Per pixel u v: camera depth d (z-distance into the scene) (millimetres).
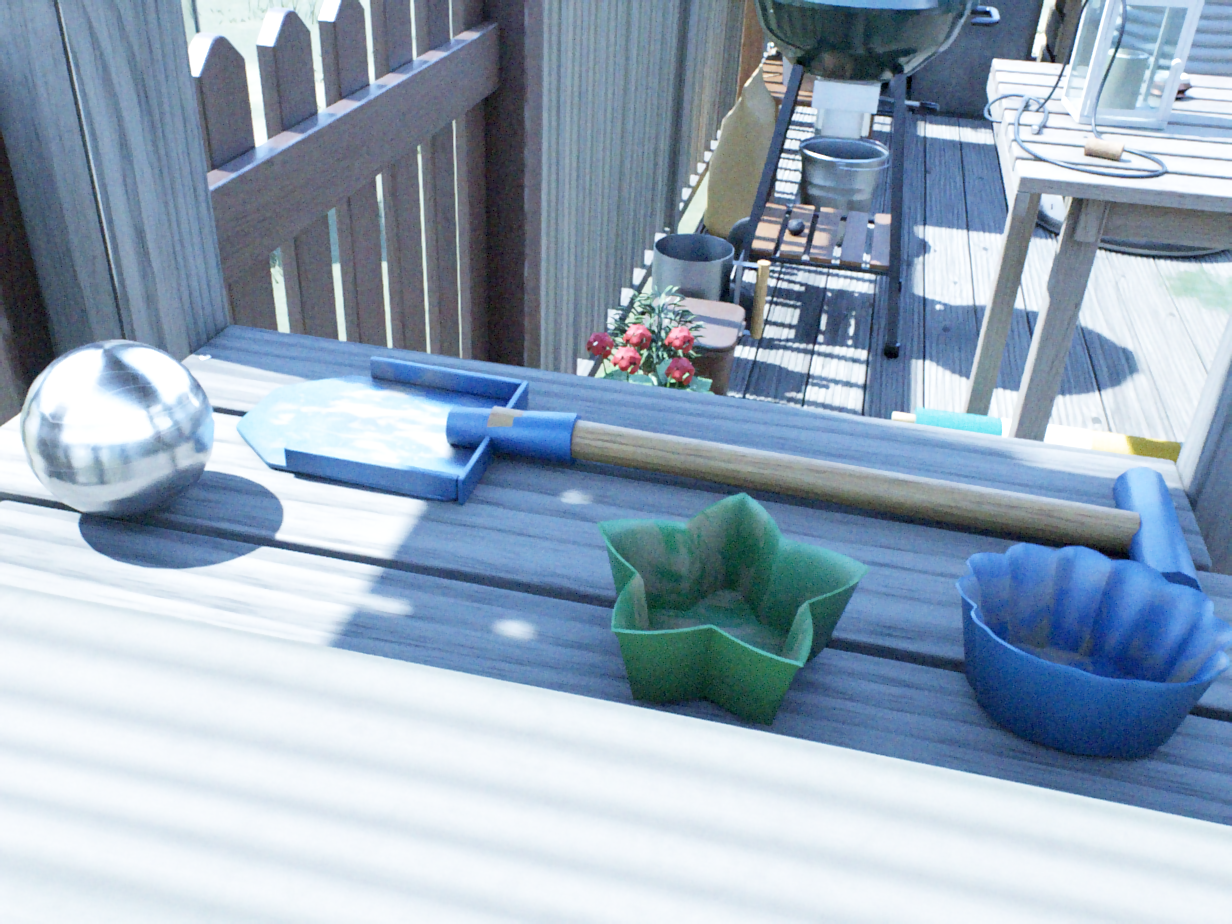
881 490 490
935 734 390
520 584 454
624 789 225
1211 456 513
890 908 204
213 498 493
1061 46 4343
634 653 375
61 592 435
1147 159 1504
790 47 2413
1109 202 1462
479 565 460
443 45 1323
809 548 411
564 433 511
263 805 218
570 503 501
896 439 562
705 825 218
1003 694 381
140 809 217
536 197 1611
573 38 1830
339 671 251
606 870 209
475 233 1553
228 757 228
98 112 555
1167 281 3101
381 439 534
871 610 446
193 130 583
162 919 197
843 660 420
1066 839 220
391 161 1186
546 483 514
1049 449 559
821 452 548
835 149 3310
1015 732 386
